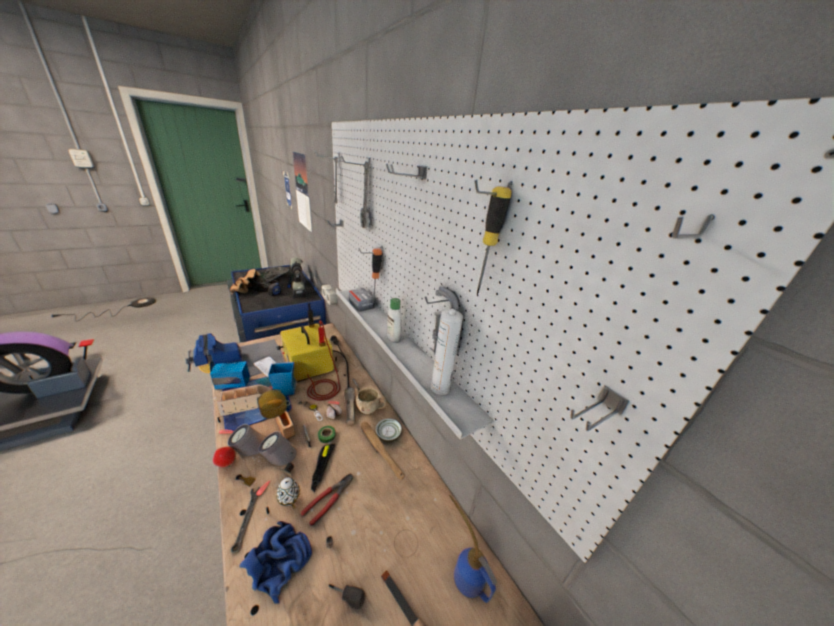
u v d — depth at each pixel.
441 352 0.681
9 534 1.479
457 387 0.766
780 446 0.324
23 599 1.286
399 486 0.961
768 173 0.280
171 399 2.291
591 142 0.402
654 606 0.475
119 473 1.778
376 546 0.812
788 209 0.274
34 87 2.566
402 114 0.794
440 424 0.940
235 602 0.693
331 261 1.589
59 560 1.408
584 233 0.432
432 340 0.839
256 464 0.986
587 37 0.403
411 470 1.012
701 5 0.311
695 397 0.359
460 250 0.667
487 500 0.804
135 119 2.943
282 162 2.132
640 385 0.408
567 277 0.467
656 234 0.361
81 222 3.066
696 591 0.420
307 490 0.927
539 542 0.666
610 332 0.428
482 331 0.656
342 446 1.070
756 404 0.333
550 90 0.458
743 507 0.360
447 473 0.962
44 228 2.950
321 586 0.730
